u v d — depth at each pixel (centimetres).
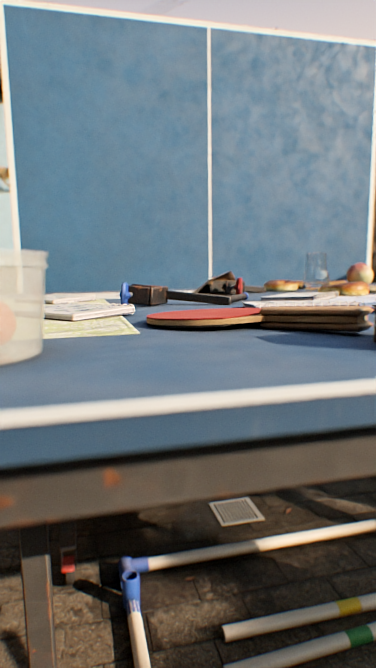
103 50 163.5
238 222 185.2
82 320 56.5
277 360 30.2
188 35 169.7
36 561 47.4
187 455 22.7
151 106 170.3
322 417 21.6
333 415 21.7
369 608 106.6
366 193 197.1
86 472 21.5
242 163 181.9
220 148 178.9
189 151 176.2
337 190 193.6
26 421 18.6
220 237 184.3
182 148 175.4
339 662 94.2
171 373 26.9
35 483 21.0
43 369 28.7
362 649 96.9
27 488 21.0
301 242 193.1
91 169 168.5
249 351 33.7
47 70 160.1
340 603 106.0
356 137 192.0
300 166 188.0
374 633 97.9
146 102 169.7
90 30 161.5
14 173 162.5
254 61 177.0
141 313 66.4
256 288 118.2
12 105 159.1
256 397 21.5
